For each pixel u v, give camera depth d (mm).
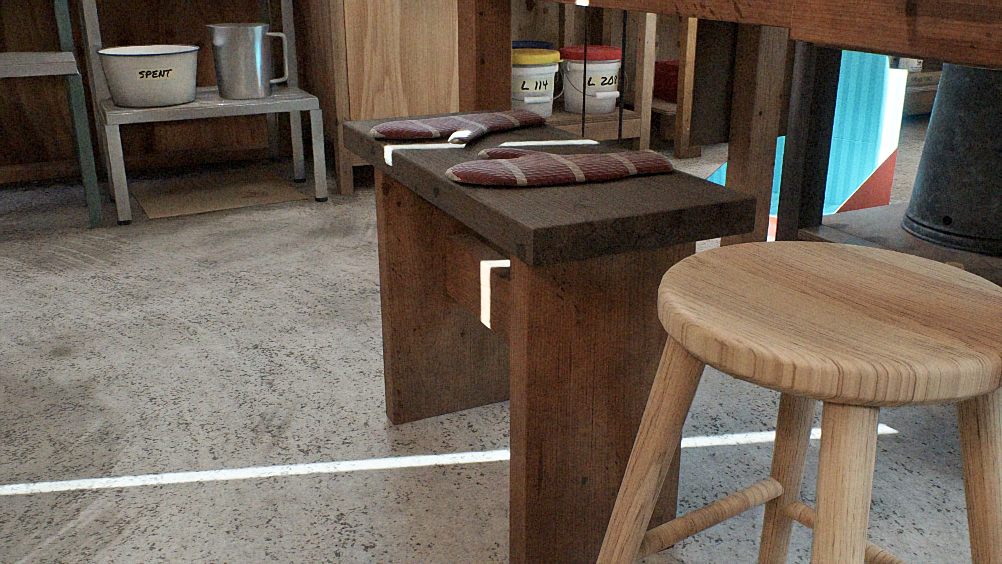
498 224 890
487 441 1363
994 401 689
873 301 690
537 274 915
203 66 3059
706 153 3220
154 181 2853
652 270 976
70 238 2304
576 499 1029
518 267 923
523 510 1003
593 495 1038
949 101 1720
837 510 613
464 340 1413
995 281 1565
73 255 2178
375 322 1791
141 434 1384
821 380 590
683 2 952
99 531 1156
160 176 2915
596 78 2996
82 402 1481
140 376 1569
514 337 956
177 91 2412
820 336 625
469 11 1391
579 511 1036
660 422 748
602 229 859
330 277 2032
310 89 2834
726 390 1517
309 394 1506
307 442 1361
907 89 3620
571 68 3004
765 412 1446
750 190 1718
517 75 2907
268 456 1324
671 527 845
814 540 630
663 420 747
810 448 1343
